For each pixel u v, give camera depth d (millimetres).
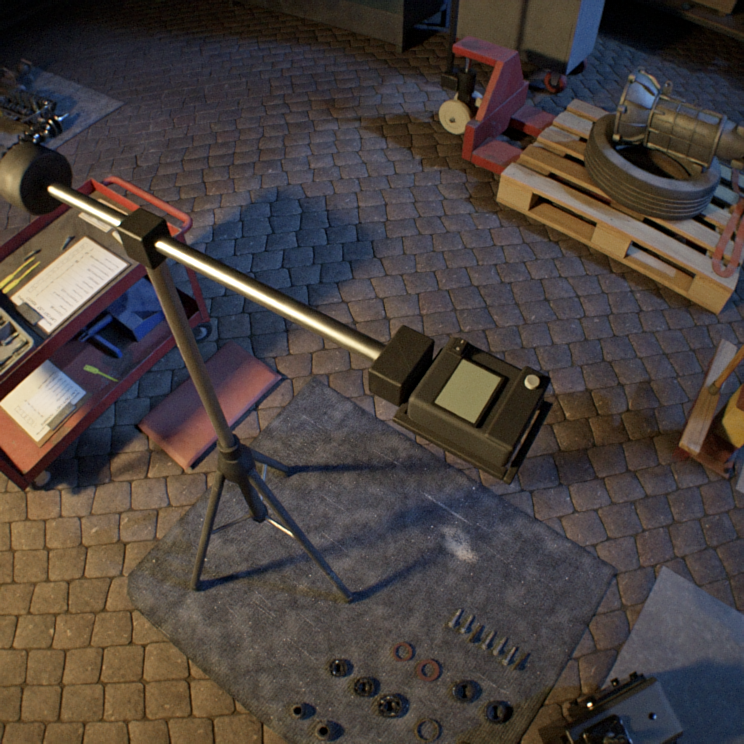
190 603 1488
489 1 2705
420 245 2244
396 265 2184
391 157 2572
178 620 1460
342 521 1622
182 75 3089
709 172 2055
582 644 1409
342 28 3384
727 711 1273
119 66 3214
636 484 1666
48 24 3744
